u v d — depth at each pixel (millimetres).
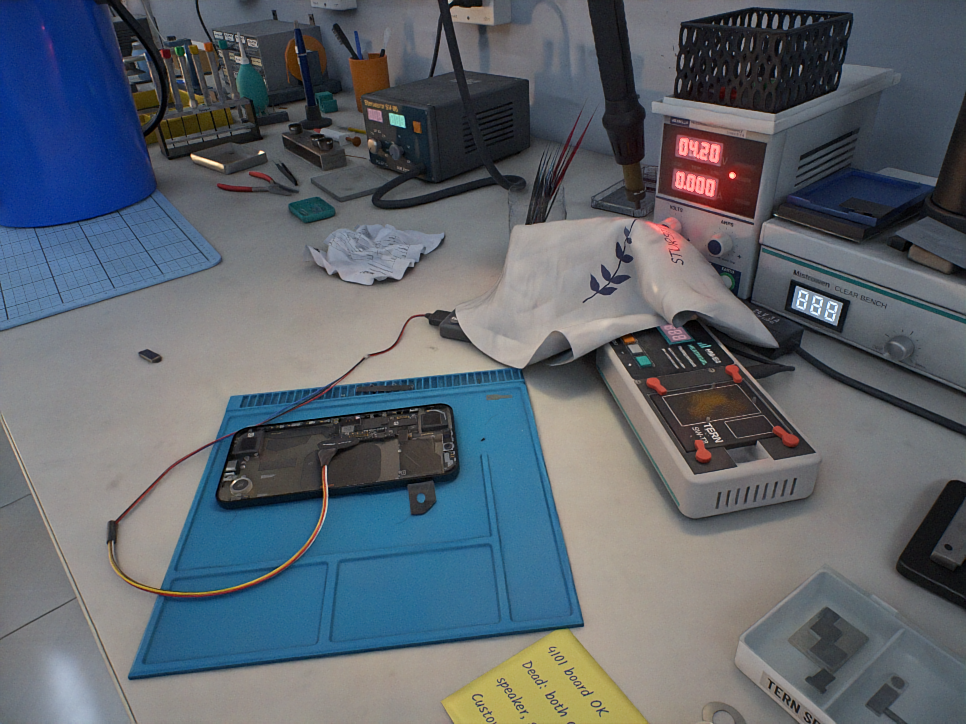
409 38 1261
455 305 653
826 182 582
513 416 503
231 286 716
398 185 916
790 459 400
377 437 484
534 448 470
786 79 528
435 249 764
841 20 549
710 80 563
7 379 590
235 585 389
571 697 324
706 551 392
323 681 339
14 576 1407
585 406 511
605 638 350
